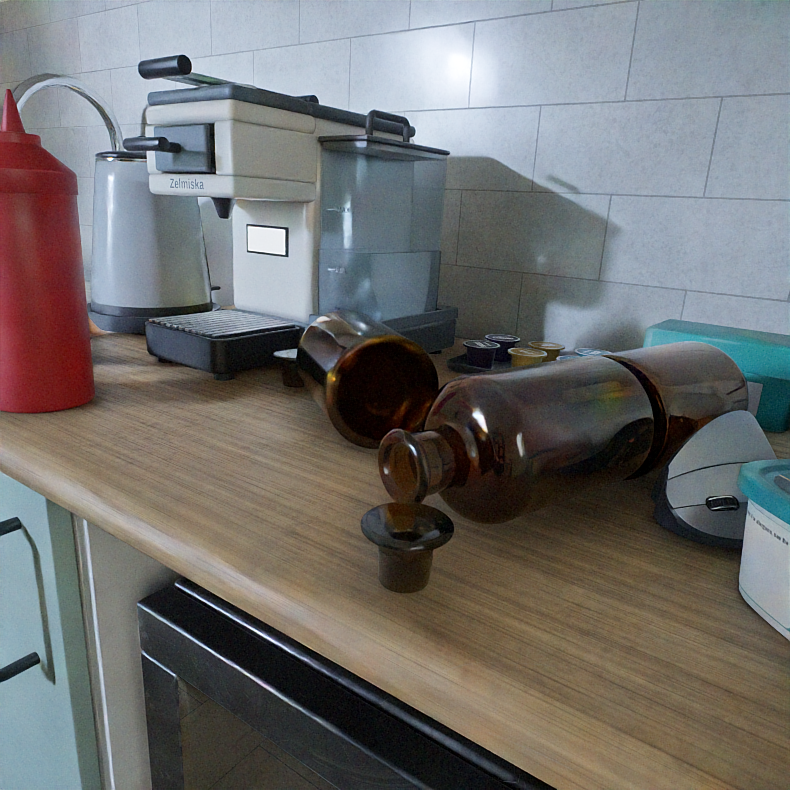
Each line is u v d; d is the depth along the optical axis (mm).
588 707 227
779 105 618
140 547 351
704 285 690
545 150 759
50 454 419
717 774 202
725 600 297
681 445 367
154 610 449
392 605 279
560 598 291
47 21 1285
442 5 795
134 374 615
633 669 248
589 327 774
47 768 572
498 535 345
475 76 789
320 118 629
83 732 524
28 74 1366
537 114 755
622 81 694
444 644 256
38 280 468
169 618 441
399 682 254
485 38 772
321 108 622
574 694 233
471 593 291
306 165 620
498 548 332
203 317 678
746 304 671
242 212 701
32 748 584
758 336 575
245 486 387
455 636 261
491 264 831
